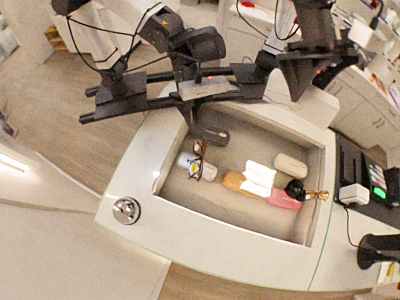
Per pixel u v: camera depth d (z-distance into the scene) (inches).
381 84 33.65
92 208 30.57
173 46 10.58
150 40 10.16
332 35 5.13
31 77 75.31
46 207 16.18
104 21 51.67
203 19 94.95
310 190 17.58
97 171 55.15
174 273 44.92
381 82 35.60
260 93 21.61
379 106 37.37
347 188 17.04
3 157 15.19
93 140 59.26
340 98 47.98
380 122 42.27
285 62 8.21
